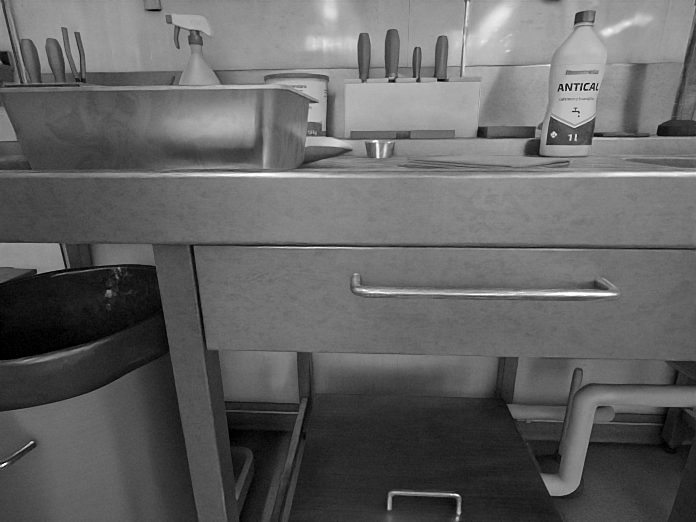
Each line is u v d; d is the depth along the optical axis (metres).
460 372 1.266
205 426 0.477
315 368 1.291
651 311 0.401
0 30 1.032
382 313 0.418
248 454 1.057
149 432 0.673
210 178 0.373
